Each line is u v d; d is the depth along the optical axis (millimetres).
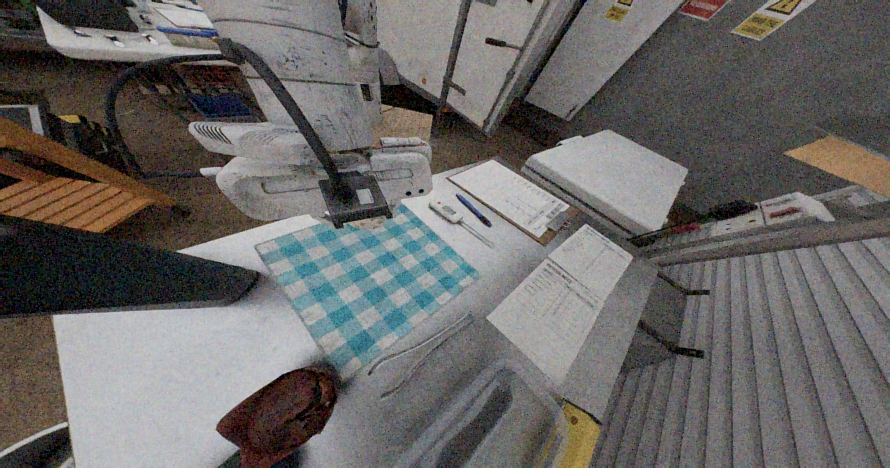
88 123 1147
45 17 694
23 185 793
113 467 152
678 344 583
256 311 233
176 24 891
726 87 1473
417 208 393
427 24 1370
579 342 297
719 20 1341
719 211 402
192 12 1034
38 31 1355
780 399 379
